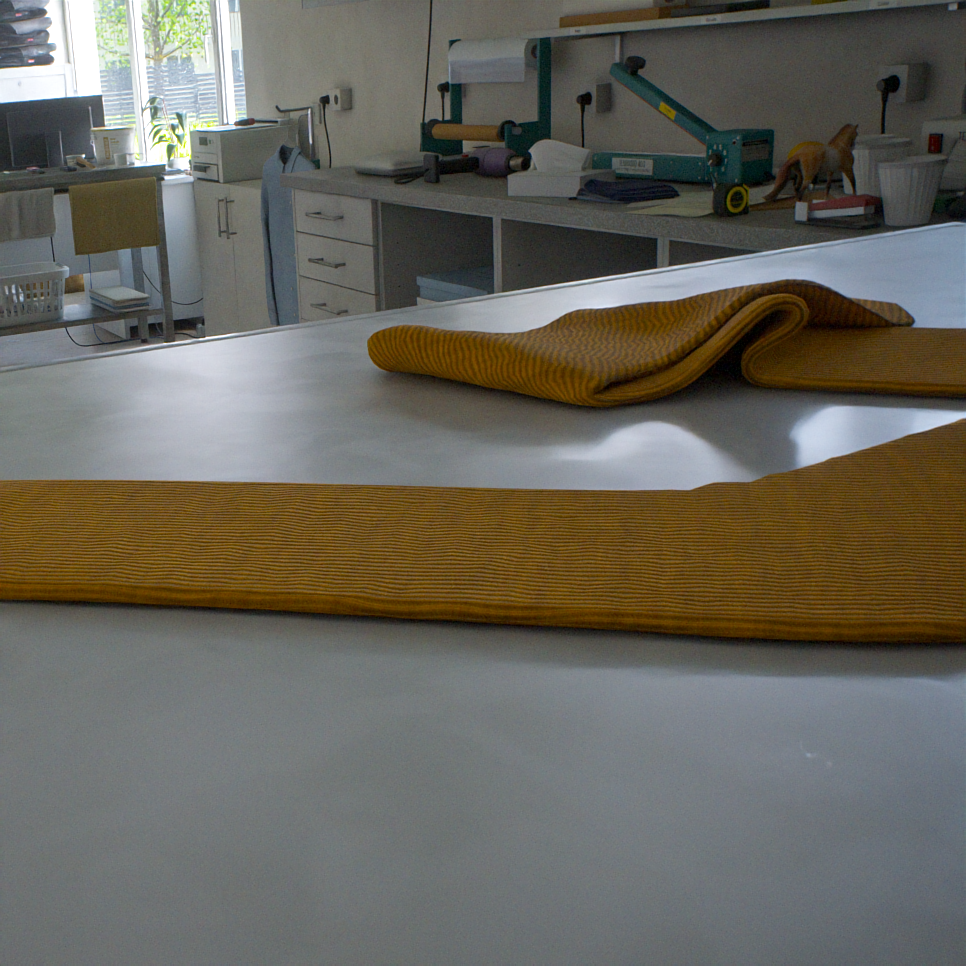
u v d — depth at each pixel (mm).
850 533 309
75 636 297
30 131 6855
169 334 6718
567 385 438
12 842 221
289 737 246
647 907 193
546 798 221
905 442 367
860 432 392
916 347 461
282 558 320
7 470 422
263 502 361
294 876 206
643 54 4151
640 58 3711
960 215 2668
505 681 261
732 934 187
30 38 8540
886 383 424
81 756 246
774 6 3678
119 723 257
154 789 233
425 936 190
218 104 7843
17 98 8432
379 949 188
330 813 221
